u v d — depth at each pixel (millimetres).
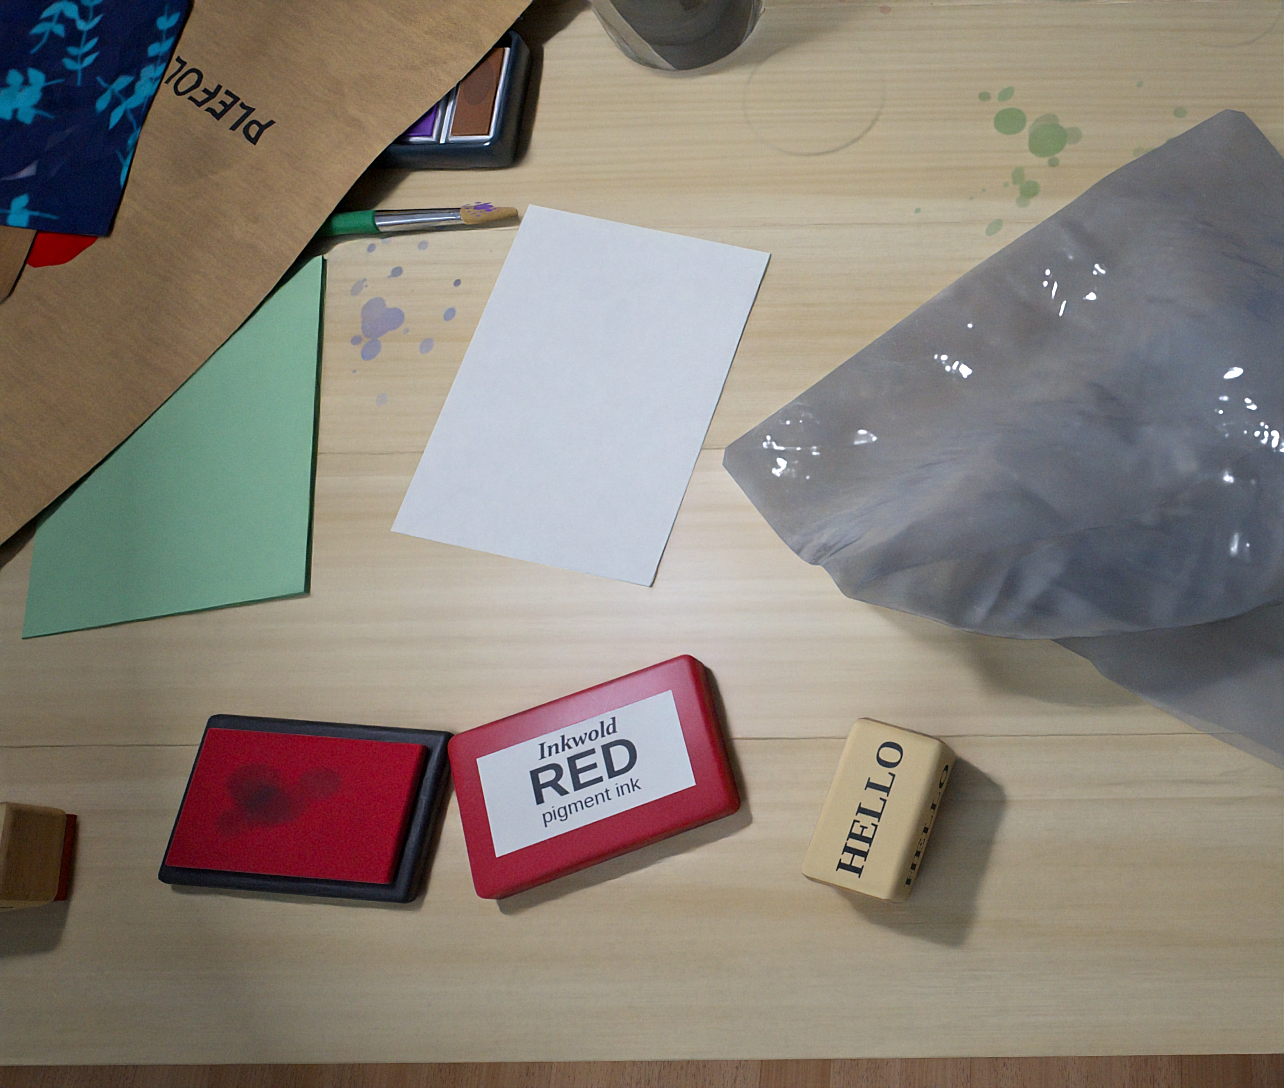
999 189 501
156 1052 396
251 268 482
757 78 520
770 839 416
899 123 512
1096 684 433
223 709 433
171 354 474
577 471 460
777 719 430
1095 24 528
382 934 407
